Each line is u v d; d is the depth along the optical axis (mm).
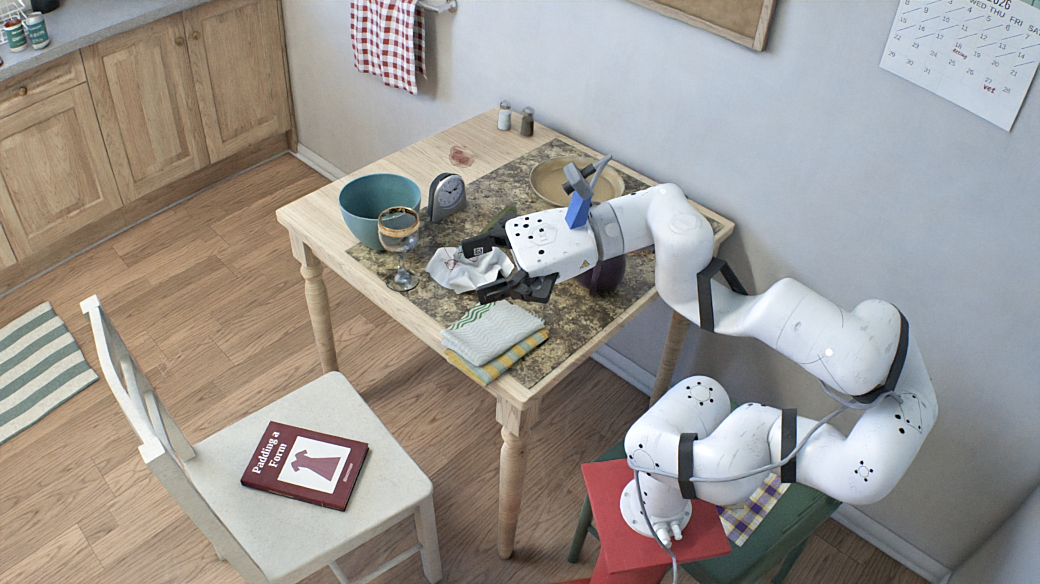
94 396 2094
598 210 926
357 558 1790
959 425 1541
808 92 1451
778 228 1677
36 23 1967
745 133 1615
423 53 2191
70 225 2458
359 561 1784
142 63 2383
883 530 1854
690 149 1748
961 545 1677
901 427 746
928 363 1537
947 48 1181
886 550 1858
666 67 1677
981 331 1400
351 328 2422
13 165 2150
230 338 2343
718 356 2021
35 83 2077
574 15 1787
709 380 1003
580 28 1796
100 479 1869
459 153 1899
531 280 928
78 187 2415
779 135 1554
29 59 1984
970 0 1102
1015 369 1371
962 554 1686
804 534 1091
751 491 854
